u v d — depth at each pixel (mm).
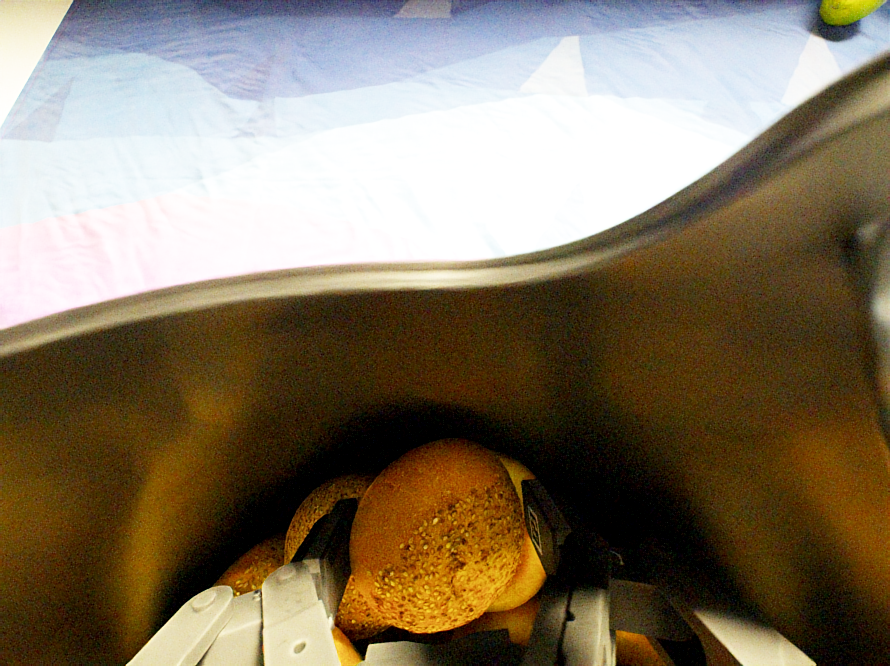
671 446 87
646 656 123
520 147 333
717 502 99
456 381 83
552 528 99
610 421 89
